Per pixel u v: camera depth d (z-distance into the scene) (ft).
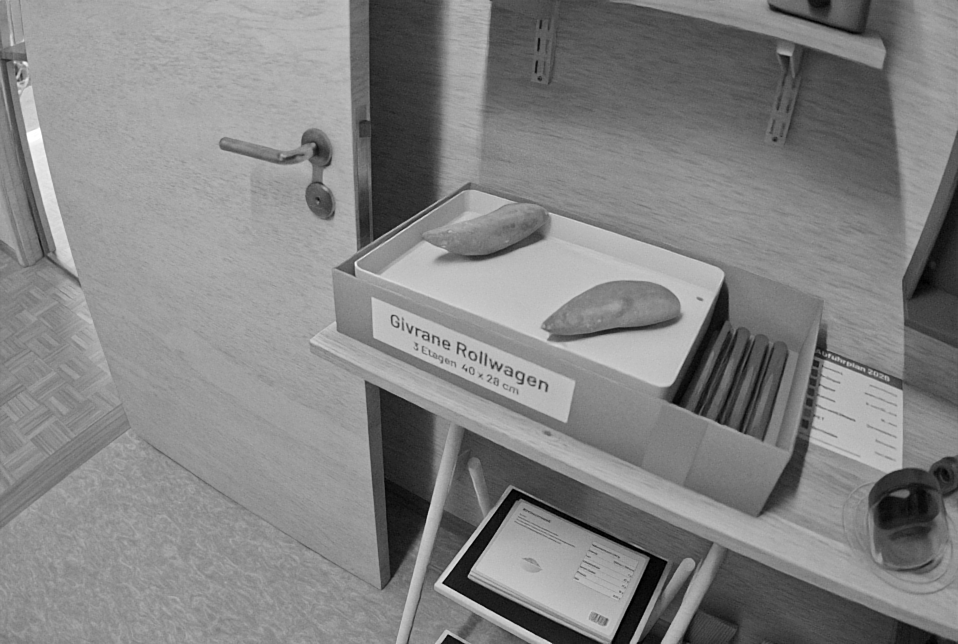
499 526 3.508
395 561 4.976
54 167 4.093
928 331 2.078
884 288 2.475
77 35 3.193
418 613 4.617
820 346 2.783
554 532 3.380
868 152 2.247
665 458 2.075
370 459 3.801
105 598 4.429
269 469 4.590
